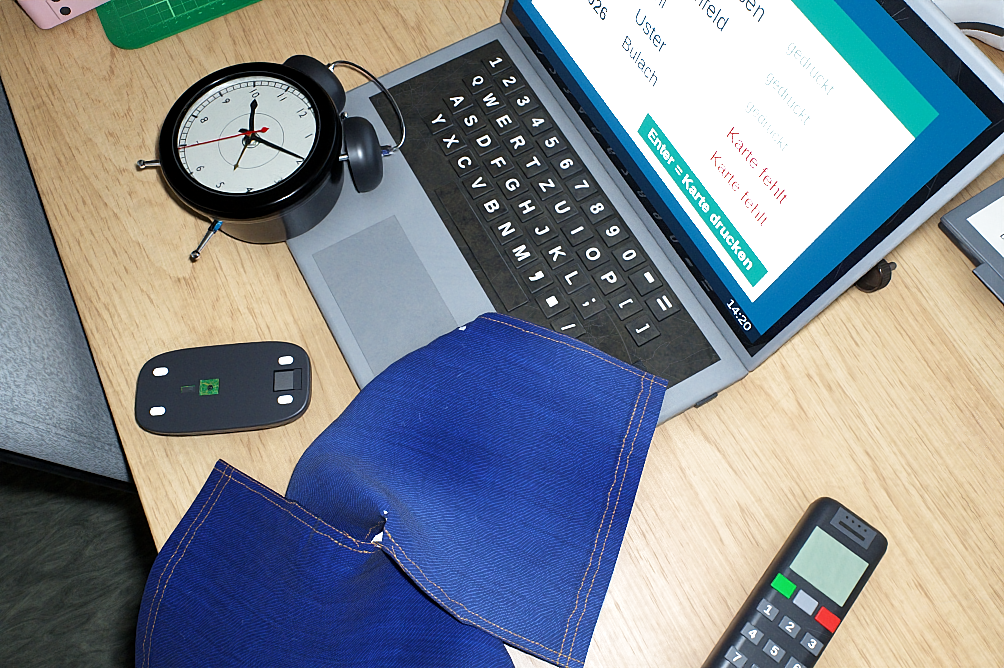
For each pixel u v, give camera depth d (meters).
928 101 0.343
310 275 0.530
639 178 0.523
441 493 0.465
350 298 0.522
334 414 0.510
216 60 0.618
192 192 0.490
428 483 0.467
